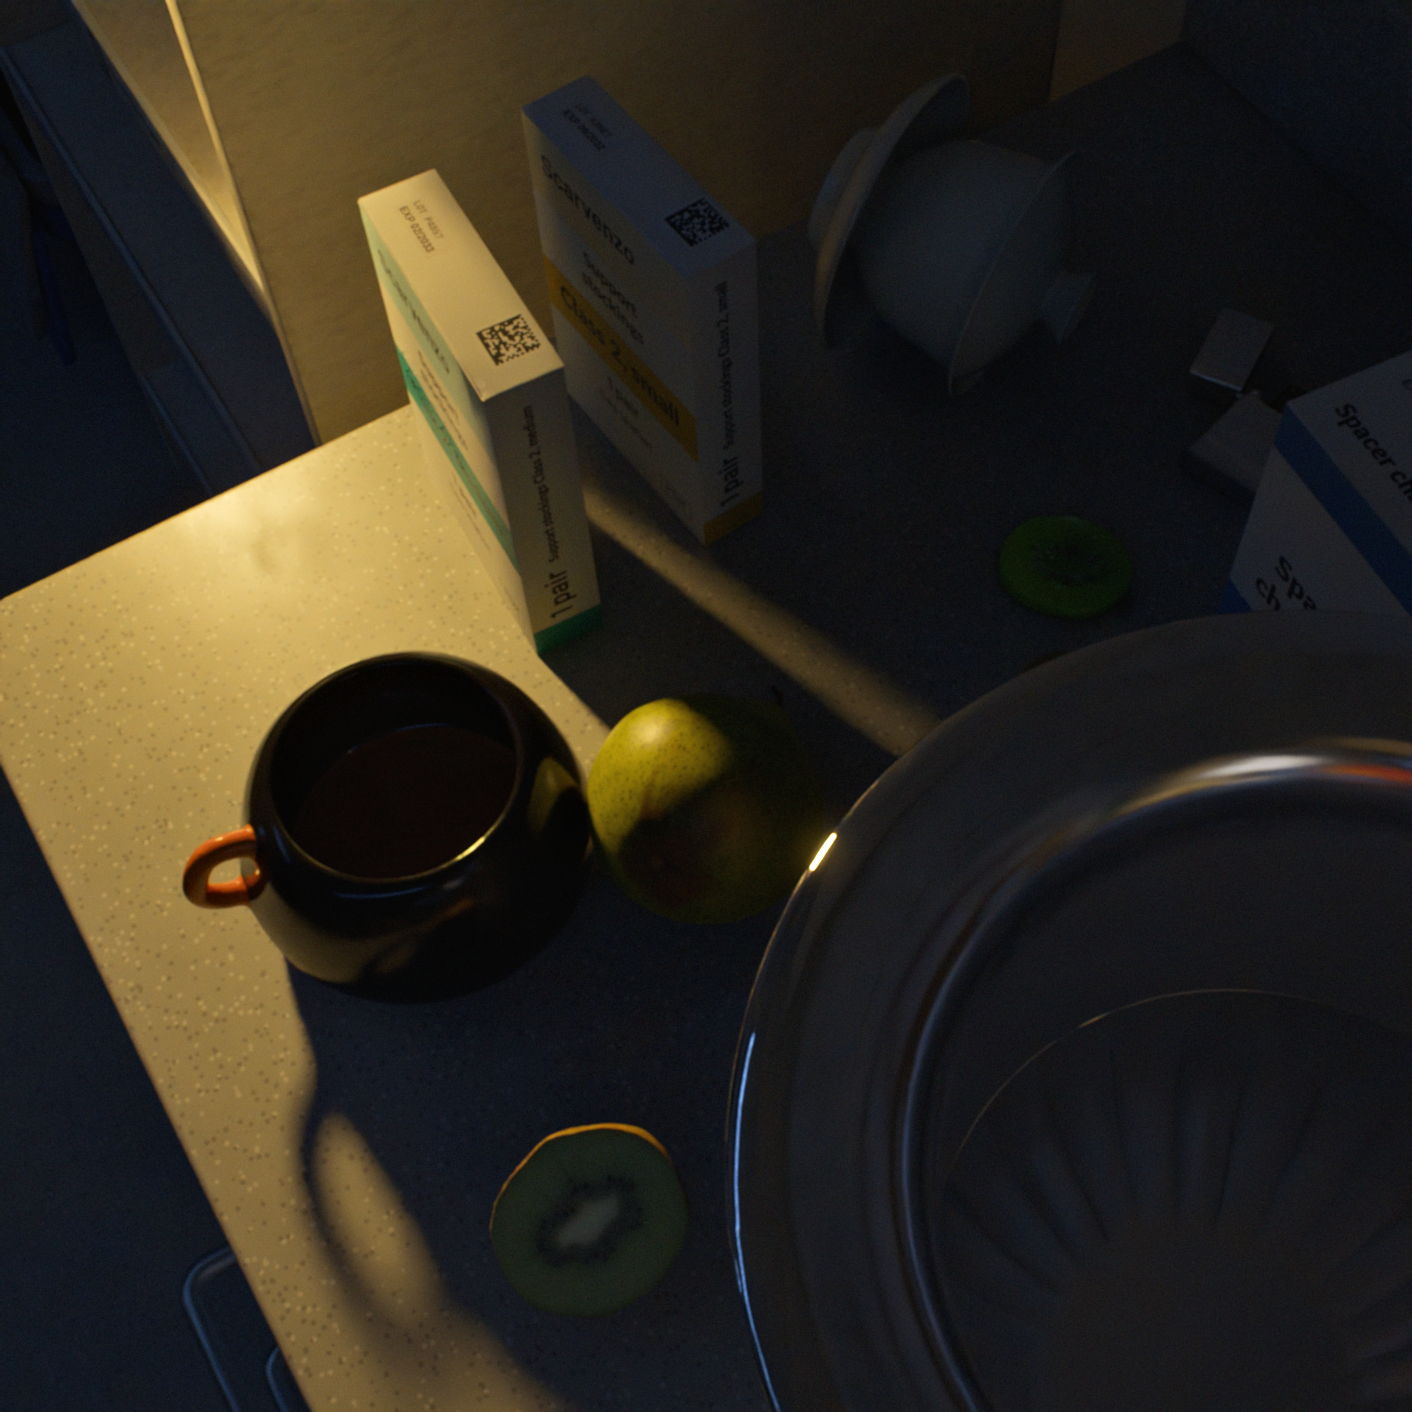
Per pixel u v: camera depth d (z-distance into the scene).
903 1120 0.348
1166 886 0.407
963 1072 0.391
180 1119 0.618
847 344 0.771
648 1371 0.572
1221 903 0.420
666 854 0.594
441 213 0.620
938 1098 0.361
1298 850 0.401
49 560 1.877
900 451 0.743
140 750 0.688
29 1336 1.498
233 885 0.622
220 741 0.689
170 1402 1.469
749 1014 0.353
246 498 0.744
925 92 0.685
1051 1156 0.508
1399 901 0.410
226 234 0.867
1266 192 0.806
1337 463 0.514
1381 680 0.383
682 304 0.614
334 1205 0.601
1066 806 0.376
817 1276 0.327
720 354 0.641
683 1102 0.614
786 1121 0.340
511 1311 0.583
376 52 0.755
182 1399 1.469
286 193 0.784
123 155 1.415
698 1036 0.625
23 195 1.656
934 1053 0.359
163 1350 1.489
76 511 1.906
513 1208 0.563
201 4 0.697
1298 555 0.551
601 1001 0.633
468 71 0.787
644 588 0.715
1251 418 0.729
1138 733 0.381
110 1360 1.486
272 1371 0.806
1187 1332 0.499
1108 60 0.943
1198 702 0.383
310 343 0.855
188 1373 1.479
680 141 0.884
